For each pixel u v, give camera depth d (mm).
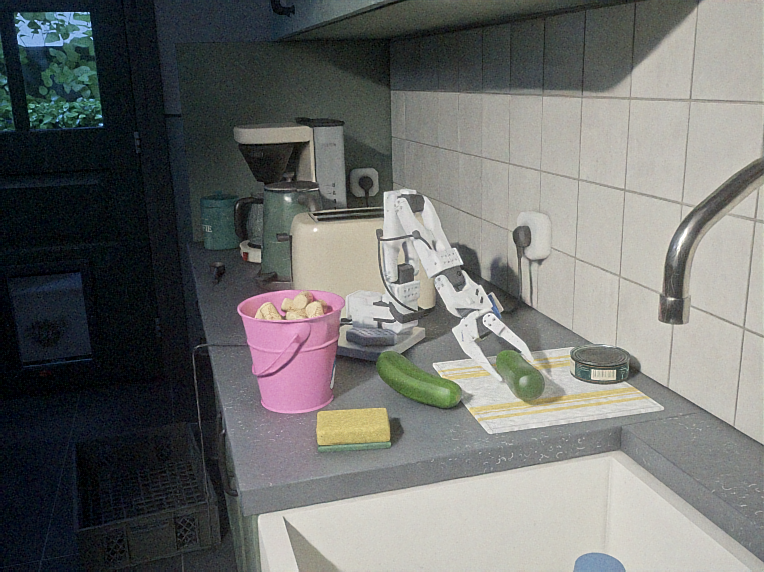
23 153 3187
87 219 3326
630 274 1147
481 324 1111
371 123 2224
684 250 606
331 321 1024
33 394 3455
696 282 1004
